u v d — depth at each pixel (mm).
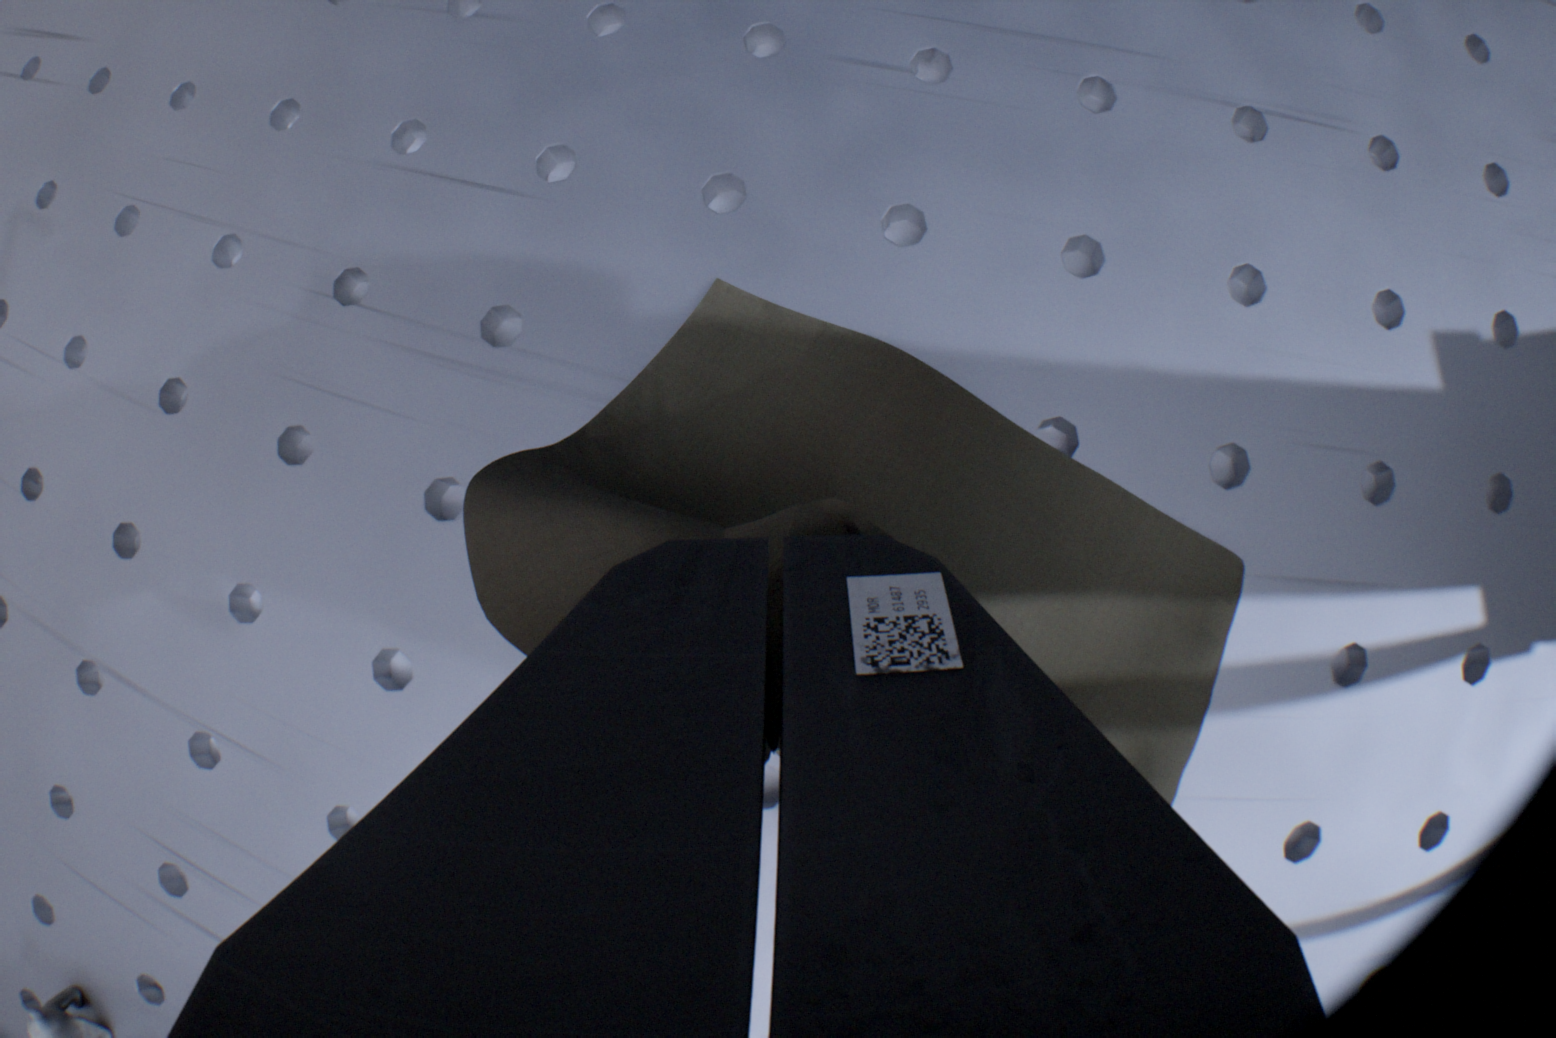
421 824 58
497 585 118
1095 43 278
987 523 213
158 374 292
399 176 306
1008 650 72
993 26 287
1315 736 176
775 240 272
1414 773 159
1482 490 189
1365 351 218
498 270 285
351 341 284
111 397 292
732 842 55
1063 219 257
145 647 251
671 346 256
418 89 319
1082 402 234
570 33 316
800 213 274
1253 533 207
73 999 187
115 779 232
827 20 300
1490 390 200
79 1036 169
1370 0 262
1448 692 166
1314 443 212
